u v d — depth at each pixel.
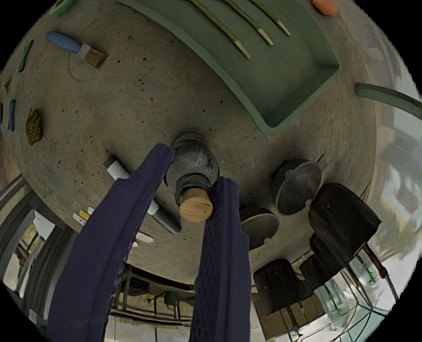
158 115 0.131
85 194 0.157
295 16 0.066
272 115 0.129
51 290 0.120
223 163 0.166
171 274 0.283
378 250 0.338
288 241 0.288
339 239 0.145
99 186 0.155
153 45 0.093
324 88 0.099
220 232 0.053
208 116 0.139
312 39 0.083
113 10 0.051
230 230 0.053
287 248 0.309
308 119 0.151
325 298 1.432
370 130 0.175
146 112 0.127
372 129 0.175
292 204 0.180
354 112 0.150
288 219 0.241
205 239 0.060
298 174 0.178
